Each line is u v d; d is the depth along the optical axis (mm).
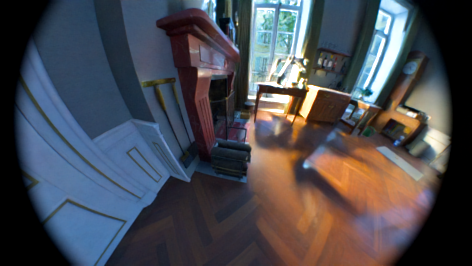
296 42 1607
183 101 584
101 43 213
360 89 1618
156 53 329
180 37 363
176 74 480
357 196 474
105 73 265
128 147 408
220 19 668
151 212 459
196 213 512
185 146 659
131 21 190
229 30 722
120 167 357
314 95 1475
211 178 765
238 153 726
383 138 1133
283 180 740
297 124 1687
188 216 488
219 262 286
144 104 348
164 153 546
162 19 266
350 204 443
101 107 274
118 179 332
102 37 201
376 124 1435
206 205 566
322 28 1140
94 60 210
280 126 1608
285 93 1313
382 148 892
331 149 1041
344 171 721
